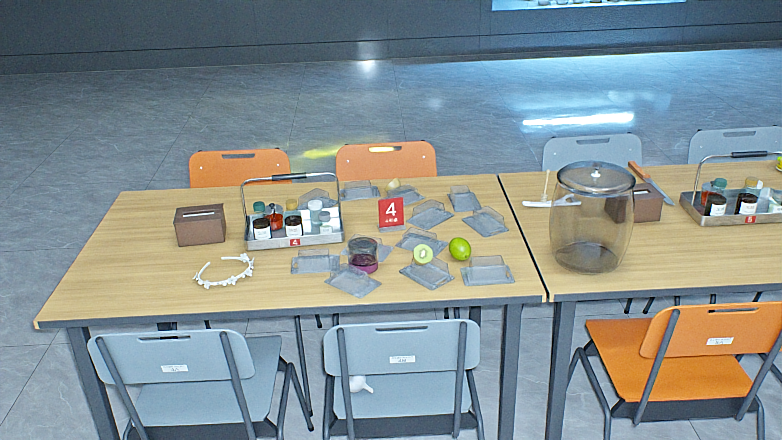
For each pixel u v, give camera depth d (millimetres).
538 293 1794
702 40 6618
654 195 2080
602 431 2374
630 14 6474
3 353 2857
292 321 2981
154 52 6451
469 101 5425
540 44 6569
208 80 6151
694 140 2569
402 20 6410
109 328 2982
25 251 3589
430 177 2438
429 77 6014
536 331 2865
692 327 1662
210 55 6486
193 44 6432
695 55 6324
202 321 3003
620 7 6440
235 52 6482
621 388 1909
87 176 4399
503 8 6460
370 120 5125
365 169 2579
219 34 6400
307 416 2352
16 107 5656
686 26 6550
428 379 1971
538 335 2842
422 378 1976
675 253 1943
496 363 2698
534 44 6566
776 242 1978
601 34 6549
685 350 1719
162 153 4694
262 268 1946
